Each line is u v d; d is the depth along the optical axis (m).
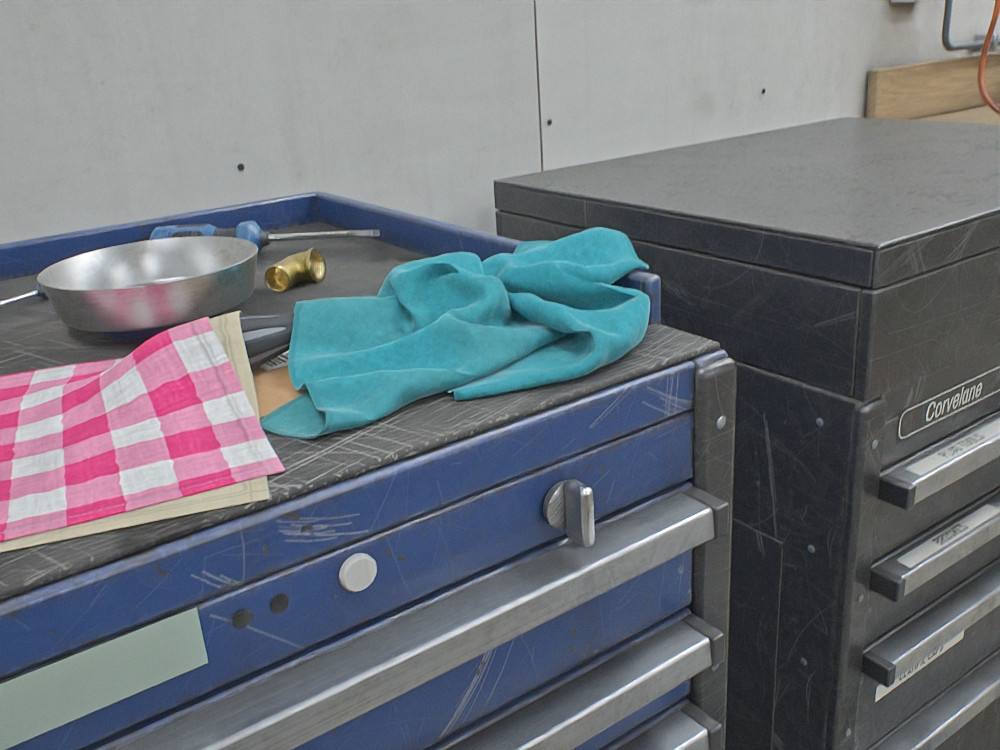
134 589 0.364
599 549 0.491
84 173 0.870
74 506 0.391
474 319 0.525
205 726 0.384
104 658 0.364
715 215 0.808
